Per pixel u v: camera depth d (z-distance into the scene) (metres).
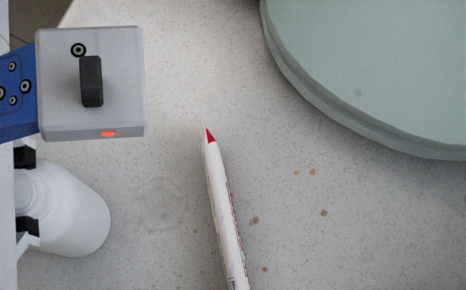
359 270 0.602
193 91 0.624
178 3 0.636
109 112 0.286
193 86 0.625
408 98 0.528
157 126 0.620
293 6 0.541
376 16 0.525
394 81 0.526
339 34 0.529
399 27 0.524
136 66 0.292
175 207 0.610
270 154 0.616
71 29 0.292
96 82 0.269
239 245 0.569
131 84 0.290
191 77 0.626
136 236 0.606
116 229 0.607
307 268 0.602
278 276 0.601
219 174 0.571
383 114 0.536
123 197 0.611
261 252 0.604
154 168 0.614
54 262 0.603
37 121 0.285
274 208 0.609
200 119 0.620
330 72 0.538
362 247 0.604
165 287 0.600
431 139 0.536
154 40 0.631
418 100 0.527
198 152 0.616
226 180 0.578
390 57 0.522
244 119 0.620
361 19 0.526
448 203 0.609
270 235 0.606
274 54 0.598
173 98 0.623
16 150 0.444
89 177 0.614
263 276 0.601
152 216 0.609
